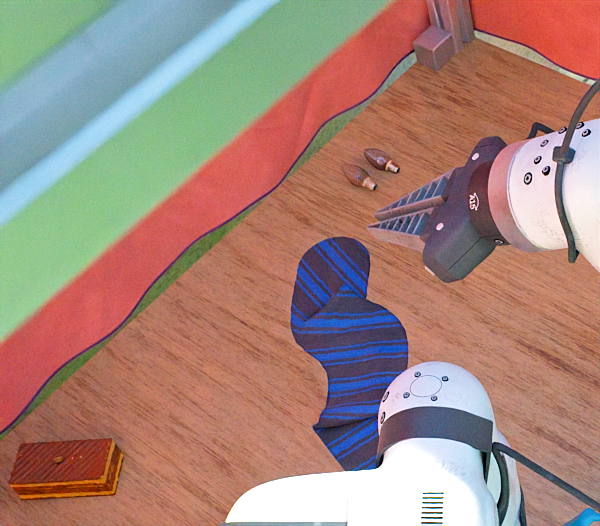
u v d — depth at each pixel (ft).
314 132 4.893
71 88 0.425
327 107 4.901
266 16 0.449
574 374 4.028
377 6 0.498
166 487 3.969
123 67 0.428
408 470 2.346
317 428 4.023
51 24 0.375
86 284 4.194
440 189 2.894
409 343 4.199
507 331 4.175
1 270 0.403
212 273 4.524
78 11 0.381
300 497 2.337
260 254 4.550
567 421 3.920
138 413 4.169
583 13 4.630
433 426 2.408
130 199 0.436
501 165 2.564
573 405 3.954
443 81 5.011
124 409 4.188
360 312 4.294
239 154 4.517
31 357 4.192
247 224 4.656
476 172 2.672
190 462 4.016
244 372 4.217
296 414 4.079
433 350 4.167
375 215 3.053
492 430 2.457
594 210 2.392
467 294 4.299
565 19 4.722
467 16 5.036
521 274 4.322
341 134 4.896
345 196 4.678
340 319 4.268
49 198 0.406
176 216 4.482
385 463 2.404
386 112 4.941
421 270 4.396
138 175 0.434
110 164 0.421
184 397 4.185
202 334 4.348
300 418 4.066
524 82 4.942
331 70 4.786
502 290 4.289
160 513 3.910
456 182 2.792
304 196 4.708
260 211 4.689
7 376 4.113
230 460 4.000
